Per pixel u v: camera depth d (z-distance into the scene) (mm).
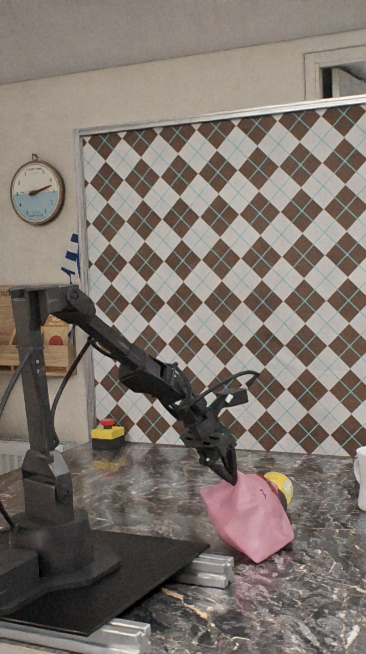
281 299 2298
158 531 1721
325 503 1863
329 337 2250
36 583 1308
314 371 2276
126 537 1546
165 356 2469
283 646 1200
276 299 2305
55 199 2888
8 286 3032
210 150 2350
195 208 2385
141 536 1548
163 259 2443
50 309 1337
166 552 1459
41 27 2658
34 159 2946
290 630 1249
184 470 2197
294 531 1687
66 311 1409
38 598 1284
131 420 2538
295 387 2303
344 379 2242
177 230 2416
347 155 2186
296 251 2268
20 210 2953
